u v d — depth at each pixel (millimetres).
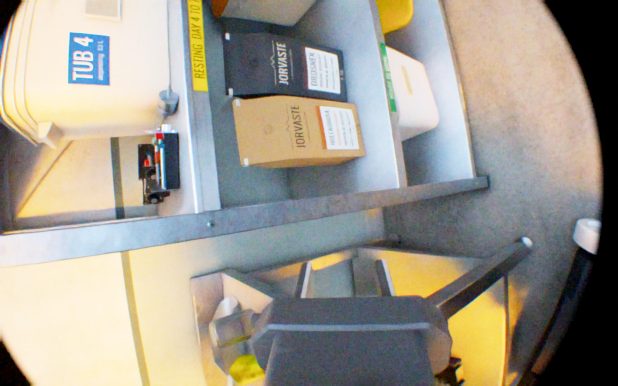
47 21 350
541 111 711
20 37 328
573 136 642
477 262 684
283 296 552
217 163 869
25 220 597
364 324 148
